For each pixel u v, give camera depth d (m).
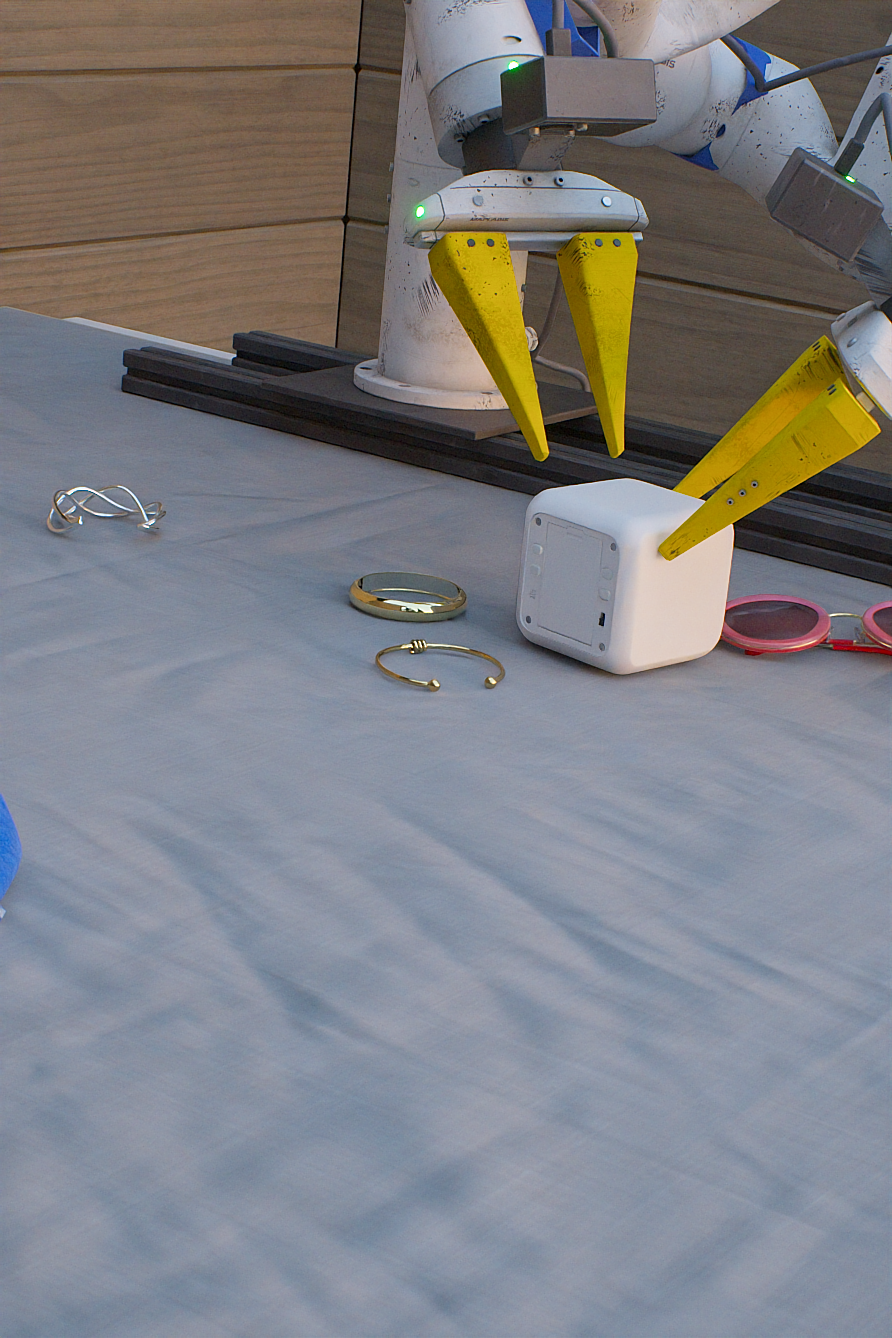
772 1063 0.896
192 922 0.967
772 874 1.065
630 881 1.044
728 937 0.998
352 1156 0.806
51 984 0.905
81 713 1.180
